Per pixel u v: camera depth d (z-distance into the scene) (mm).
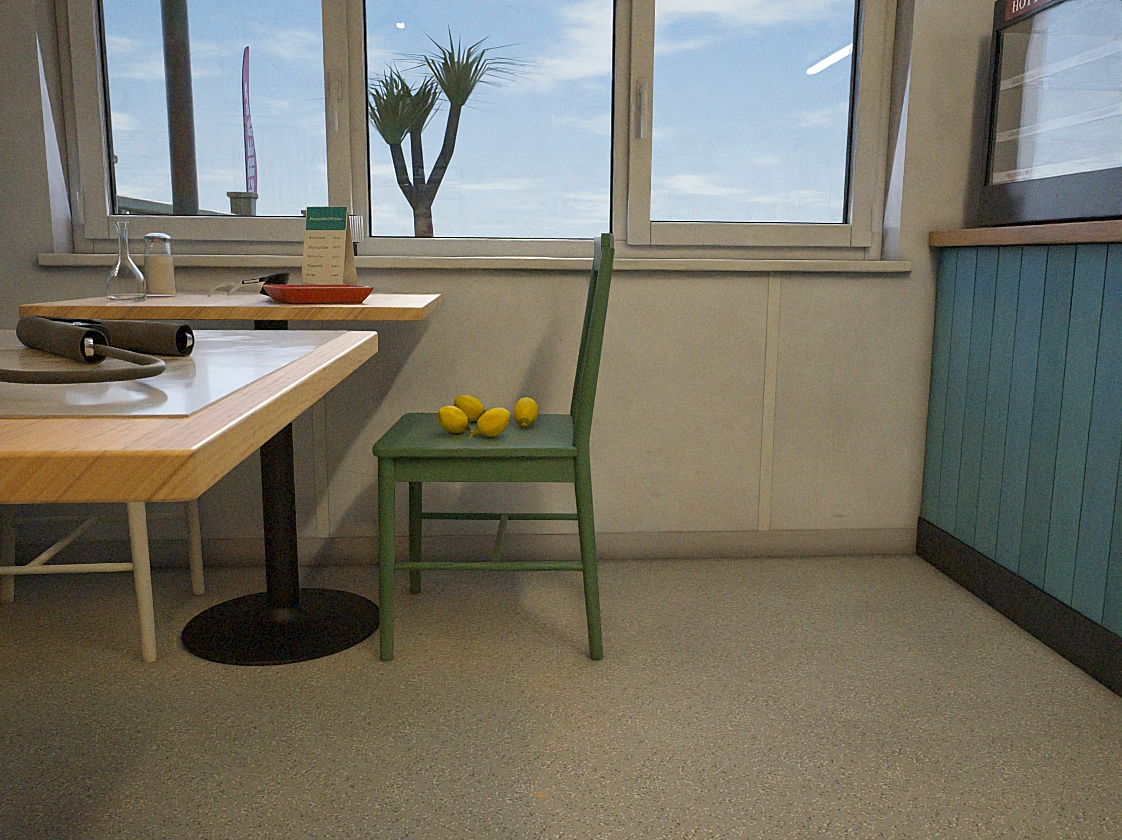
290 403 629
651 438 2531
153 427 478
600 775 1497
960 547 2390
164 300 1818
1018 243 2071
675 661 1925
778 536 2603
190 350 807
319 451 2459
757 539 2599
